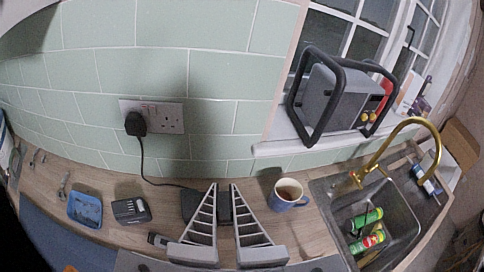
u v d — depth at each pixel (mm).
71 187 250
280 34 320
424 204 488
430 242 792
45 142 243
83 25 188
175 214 376
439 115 1036
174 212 380
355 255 408
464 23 556
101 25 207
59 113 239
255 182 545
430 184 542
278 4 287
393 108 831
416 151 826
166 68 295
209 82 336
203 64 313
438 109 928
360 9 548
